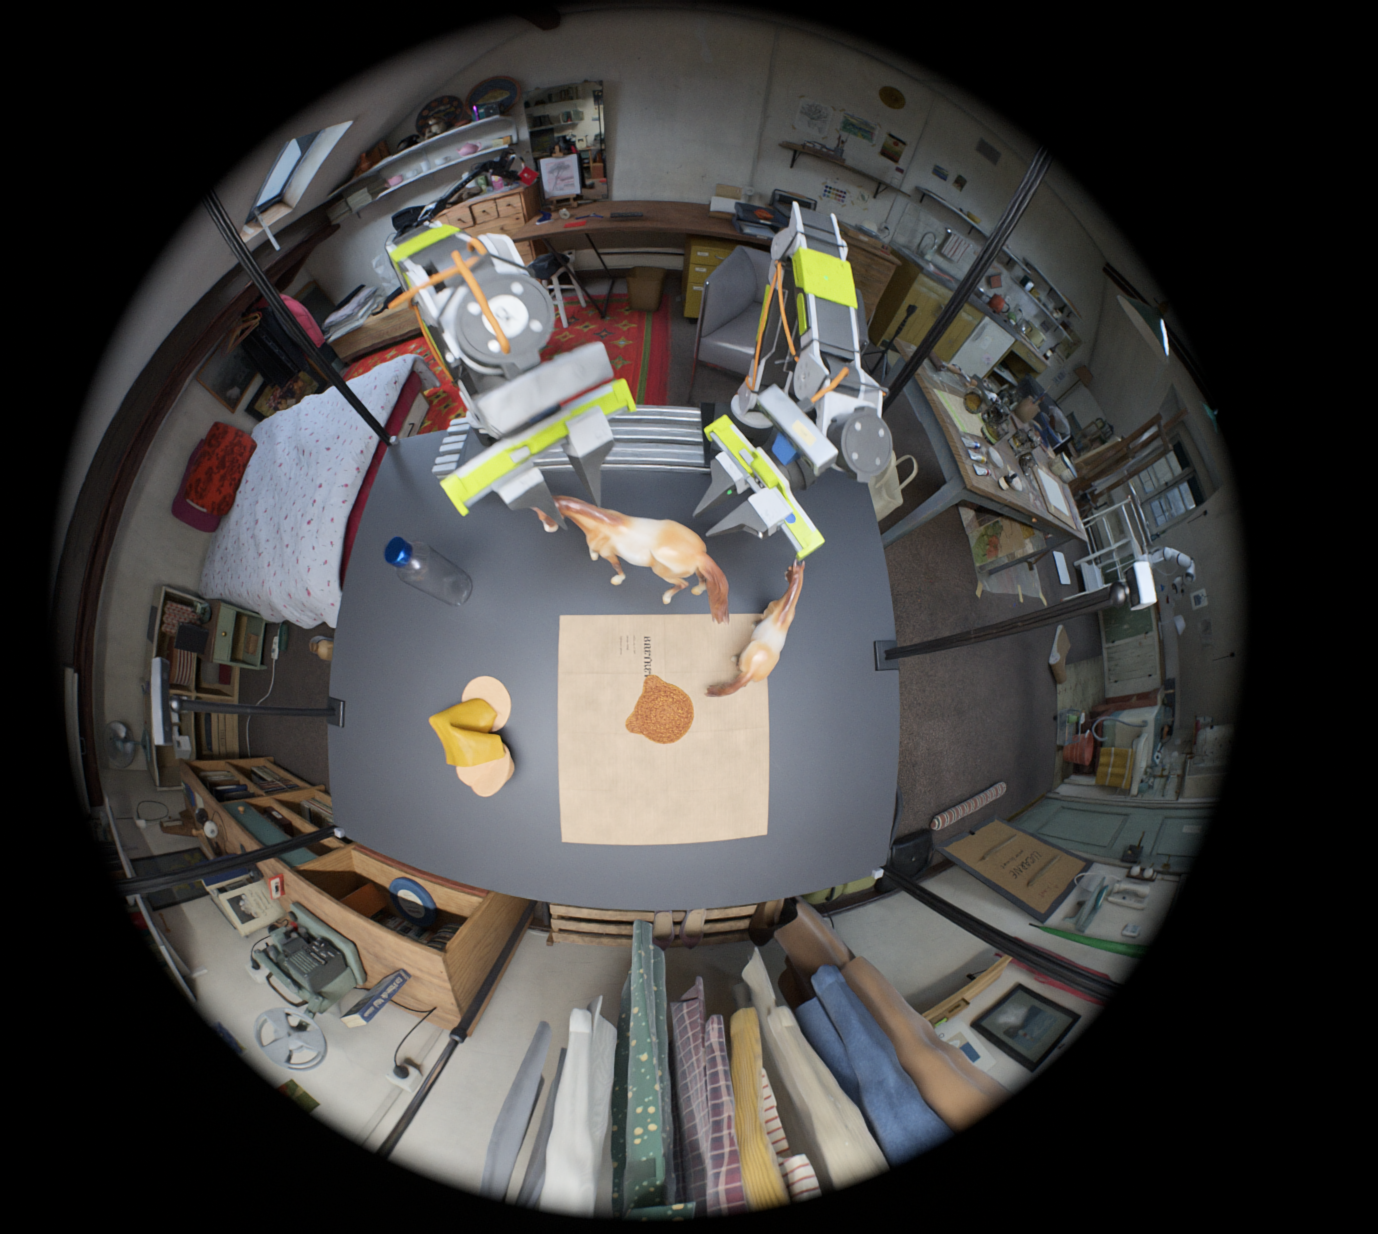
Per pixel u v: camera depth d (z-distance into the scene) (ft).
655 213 3.789
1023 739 3.854
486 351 0.475
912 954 1.742
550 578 1.978
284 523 3.165
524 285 0.431
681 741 1.763
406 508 2.092
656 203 4.106
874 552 2.073
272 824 1.805
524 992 1.865
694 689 1.831
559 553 2.016
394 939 1.283
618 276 6.554
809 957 1.485
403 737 1.717
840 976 1.014
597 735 1.762
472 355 0.467
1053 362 3.984
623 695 1.816
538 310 0.474
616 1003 1.901
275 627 4.127
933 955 1.549
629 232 5.189
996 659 4.262
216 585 2.949
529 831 1.624
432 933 2.099
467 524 2.059
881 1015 0.618
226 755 3.143
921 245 3.466
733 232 3.531
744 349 3.827
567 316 5.963
